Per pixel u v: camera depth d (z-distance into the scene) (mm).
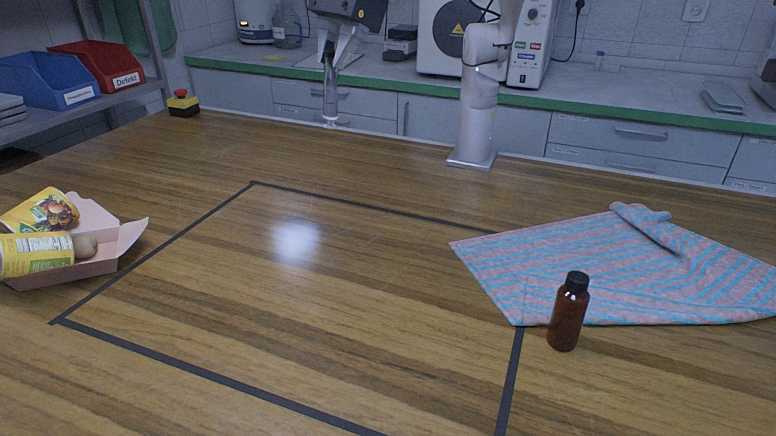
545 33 1636
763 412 624
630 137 1686
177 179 1172
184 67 2221
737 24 1901
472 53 1095
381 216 1034
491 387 653
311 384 655
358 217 1029
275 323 754
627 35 2055
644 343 725
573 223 1009
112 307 781
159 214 1031
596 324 751
